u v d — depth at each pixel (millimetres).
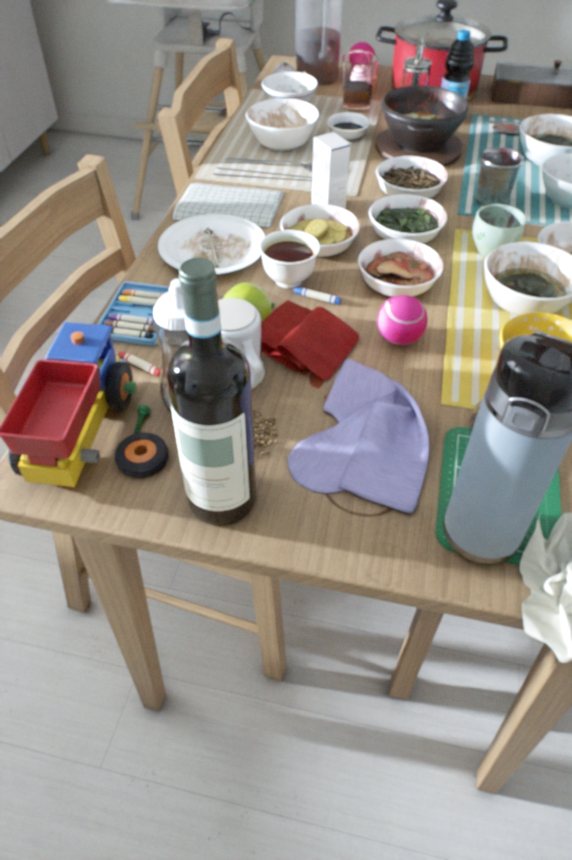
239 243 1084
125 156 2881
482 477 603
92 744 1276
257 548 707
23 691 1343
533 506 618
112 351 817
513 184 1143
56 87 2913
